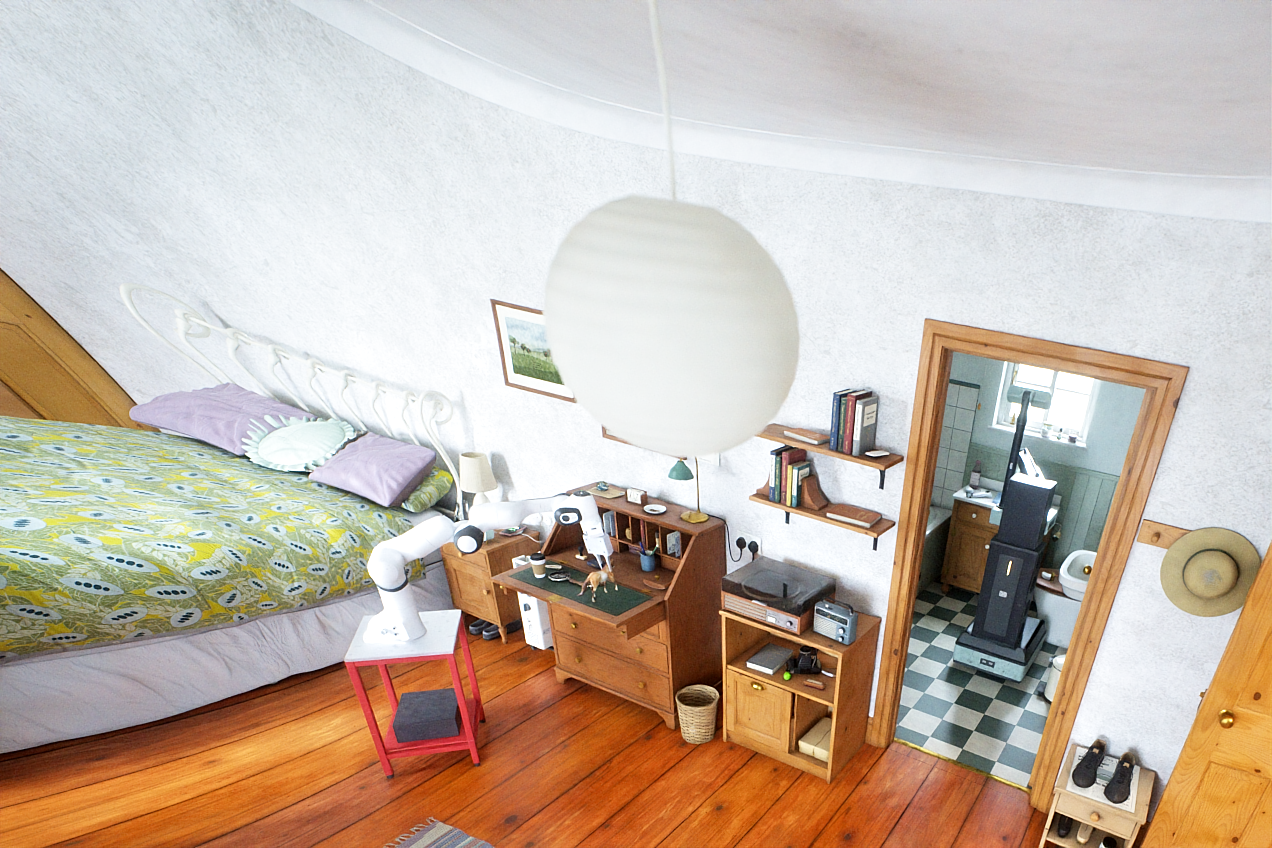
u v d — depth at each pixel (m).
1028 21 1.022
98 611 3.105
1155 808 3.267
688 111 2.462
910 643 4.818
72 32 3.824
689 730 3.578
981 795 3.565
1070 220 2.382
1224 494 2.564
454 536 2.844
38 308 4.871
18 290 4.837
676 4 1.316
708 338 0.840
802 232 2.767
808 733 3.567
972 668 4.634
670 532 3.570
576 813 3.131
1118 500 2.846
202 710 3.431
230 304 4.316
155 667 3.302
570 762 3.402
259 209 3.893
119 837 2.853
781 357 0.925
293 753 3.236
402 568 2.844
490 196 3.287
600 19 1.609
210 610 3.301
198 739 3.274
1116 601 2.904
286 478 3.944
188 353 4.661
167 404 4.171
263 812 2.949
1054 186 2.350
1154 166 2.052
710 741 3.661
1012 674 4.451
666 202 0.844
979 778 3.677
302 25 3.329
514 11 1.908
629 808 3.195
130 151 4.032
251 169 3.792
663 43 1.600
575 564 3.511
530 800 3.162
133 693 3.274
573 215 3.149
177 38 3.616
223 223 4.034
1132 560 2.804
